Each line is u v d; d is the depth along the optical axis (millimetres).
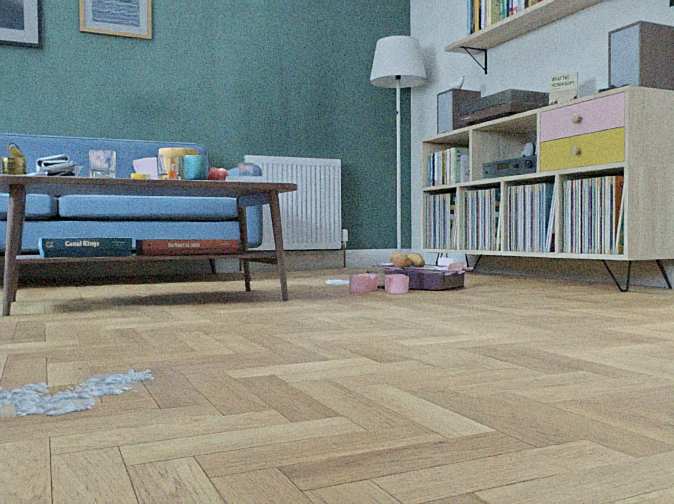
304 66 4325
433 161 3804
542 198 2946
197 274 3949
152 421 828
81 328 1669
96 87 3786
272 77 4234
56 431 788
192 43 4013
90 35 3766
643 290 2635
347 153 4472
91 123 3779
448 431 777
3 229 2811
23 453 709
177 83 3980
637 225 2516
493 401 913
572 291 2615
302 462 675
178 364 1193
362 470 650
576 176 2868
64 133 3720
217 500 580
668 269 2764
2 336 1545
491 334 1521
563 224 2834
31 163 3451
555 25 3358
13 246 1947
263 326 1681
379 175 4580
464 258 4096
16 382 1056
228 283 3192
